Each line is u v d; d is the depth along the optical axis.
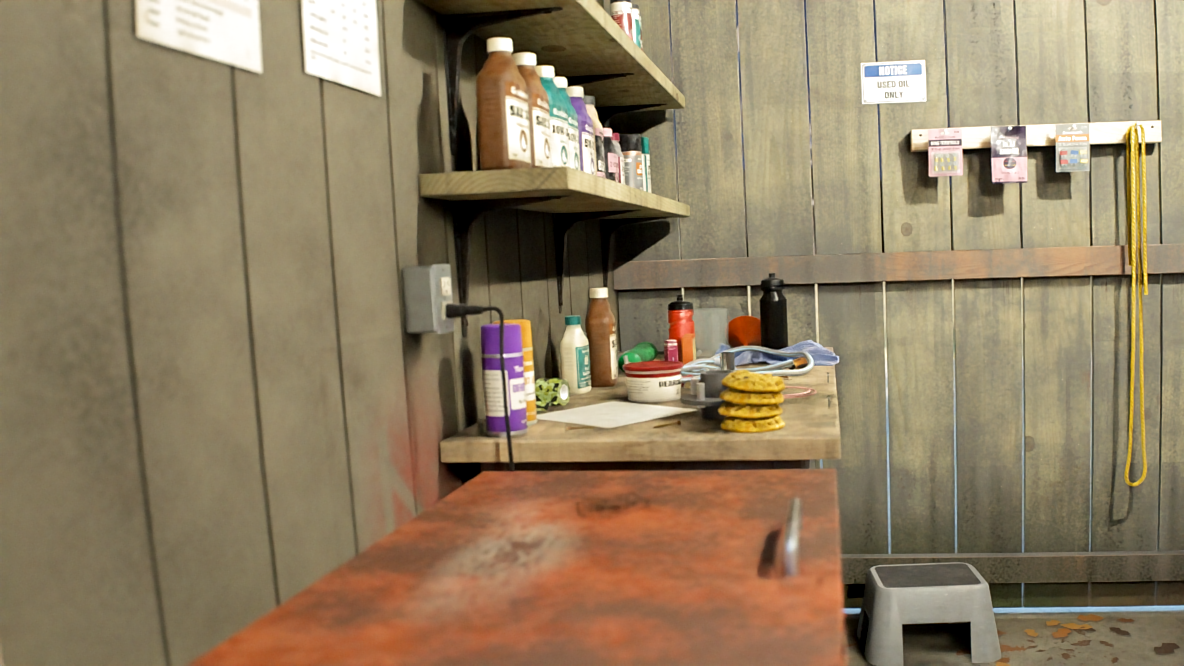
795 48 2.907
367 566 1.037
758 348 2.541
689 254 3.011
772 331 2.744
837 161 2.925
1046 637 2.798
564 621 0.862
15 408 0.755
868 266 2.908
